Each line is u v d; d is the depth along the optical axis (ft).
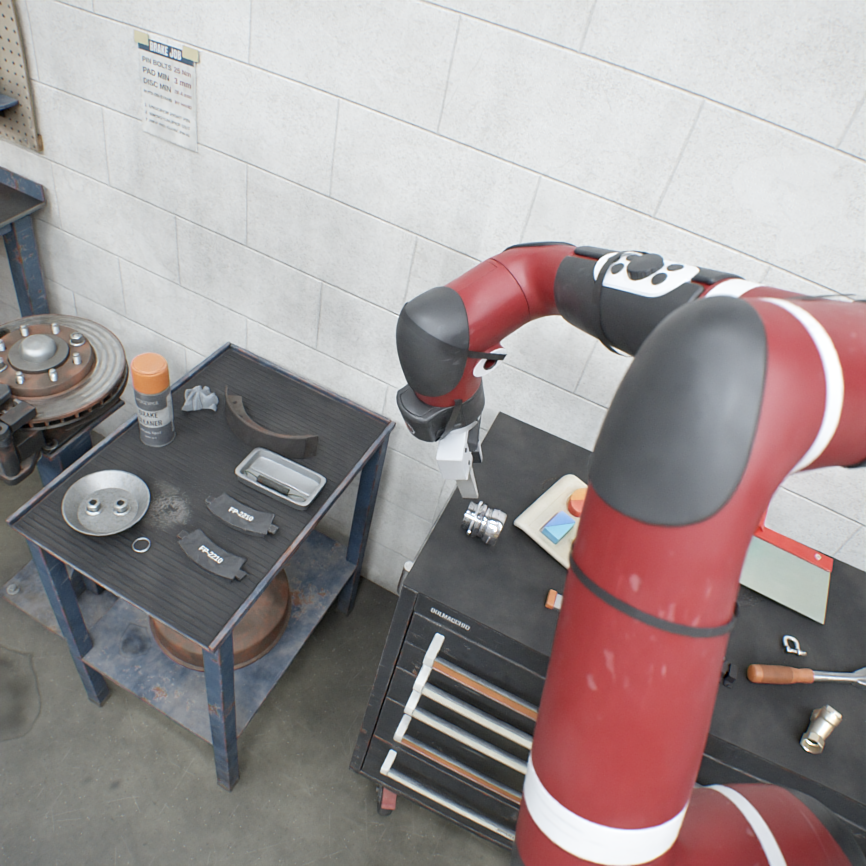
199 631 3.774
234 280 5.497
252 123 4.565
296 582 5.998
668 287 1.843
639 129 3.557
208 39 4.331
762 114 3.262
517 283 2.415
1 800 5.153
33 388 4.487
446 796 4.917
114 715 5.792
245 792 5.571
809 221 3.447
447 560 3.649
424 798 5.107
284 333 5.602
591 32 3.384
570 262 2.219
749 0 3.007
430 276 4.654
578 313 2.172
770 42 3.067
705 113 3.375
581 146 3.736
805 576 3.960
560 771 1.369
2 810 5.110
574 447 4.448
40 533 4.002
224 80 4.462
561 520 3.849
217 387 5.111
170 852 5.140
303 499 4.516
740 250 3.687
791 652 3.600
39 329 4.884
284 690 6.240
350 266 4.904
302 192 4.714
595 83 3.519
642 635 1.219
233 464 4.632
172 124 4.832
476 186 4.136
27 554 6.682
